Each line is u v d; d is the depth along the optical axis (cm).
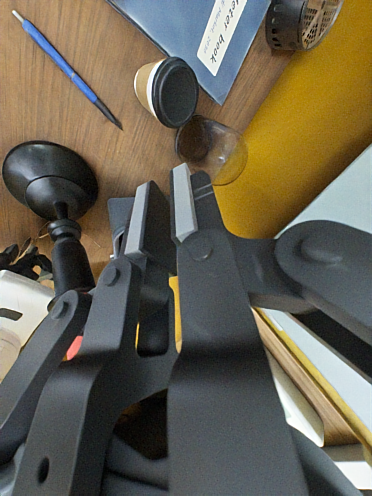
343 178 17.0
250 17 21.5
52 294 17.5
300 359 31.5
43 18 14.4
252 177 37.8
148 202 5.2
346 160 26.1
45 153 20.7
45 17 14.4
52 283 41.2
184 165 5.3
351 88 25.1
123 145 27.0
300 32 21.7
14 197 22.7
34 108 18.5
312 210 19.2
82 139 23.4
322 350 18.6
